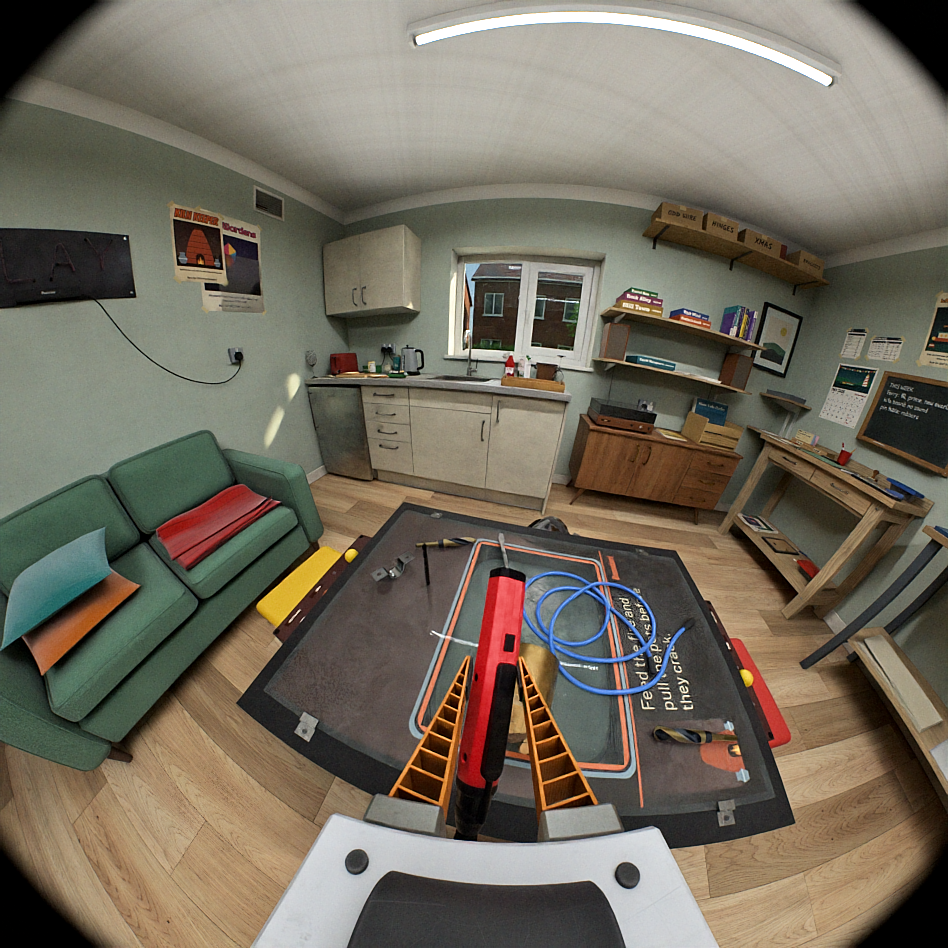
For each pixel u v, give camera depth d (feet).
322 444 6.328
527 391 4.396
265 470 3.168
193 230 2.029
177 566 1.909
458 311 6.175
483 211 4.379
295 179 2.991
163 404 2.543
